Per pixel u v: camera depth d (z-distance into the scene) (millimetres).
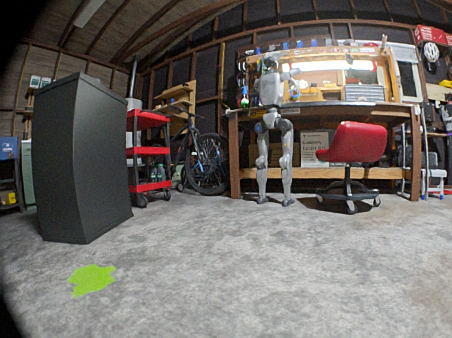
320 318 336
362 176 1656
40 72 927
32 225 598
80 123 550
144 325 272
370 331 272
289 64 1939
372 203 1377
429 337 202
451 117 1546
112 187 873
